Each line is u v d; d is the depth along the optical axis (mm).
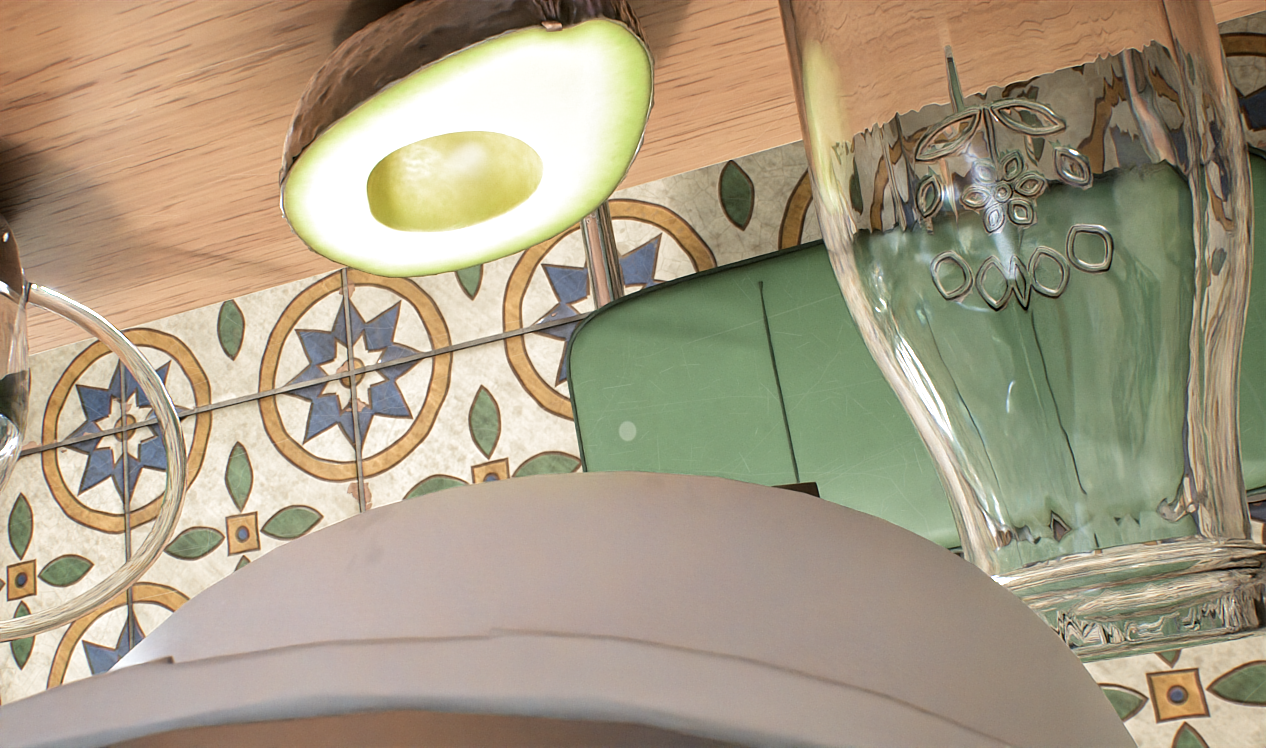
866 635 70
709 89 322
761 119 342
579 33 230
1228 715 745
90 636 1011
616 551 76
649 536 77
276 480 985
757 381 692
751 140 353
